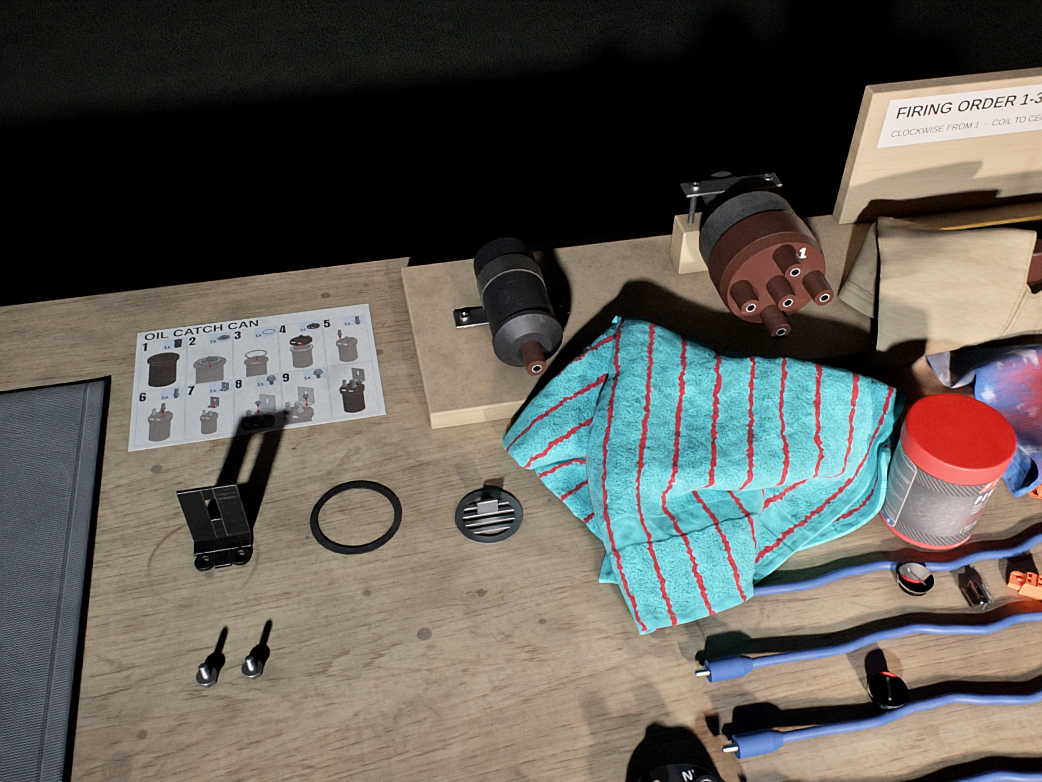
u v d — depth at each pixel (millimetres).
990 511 814
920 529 774
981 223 975
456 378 889
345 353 938
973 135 1002
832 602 754
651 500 764
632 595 722
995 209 1068
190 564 775
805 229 869
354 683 707
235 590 759
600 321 942
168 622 740
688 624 740
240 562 773
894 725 687
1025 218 981
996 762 669
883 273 904
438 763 667
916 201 1047
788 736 670
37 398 889
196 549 781
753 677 711
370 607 749
